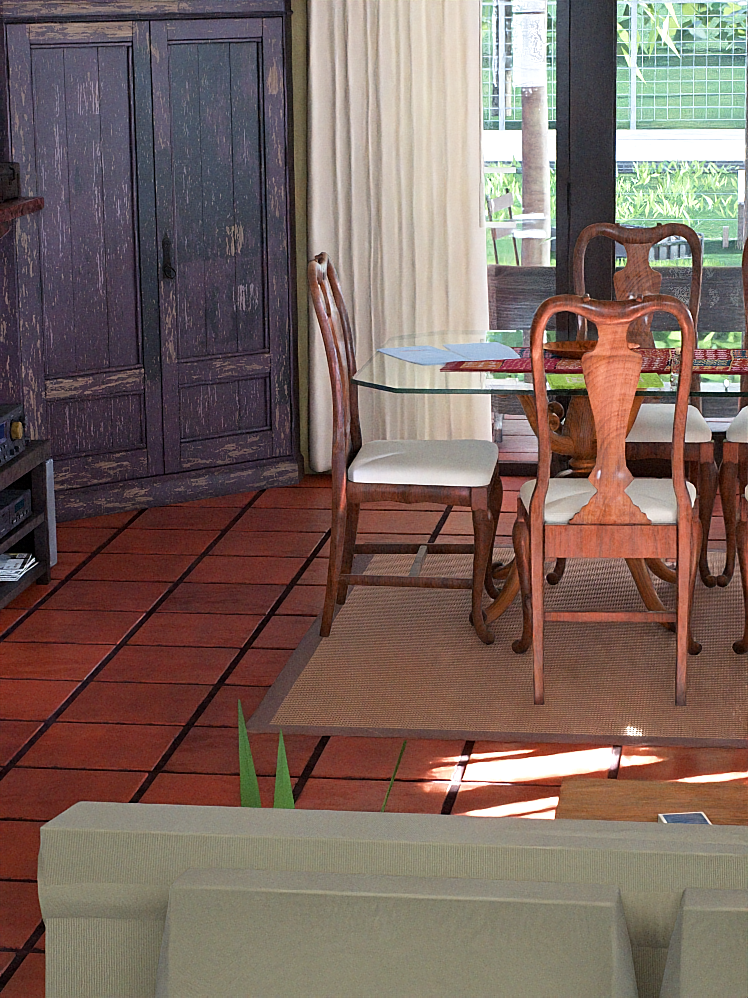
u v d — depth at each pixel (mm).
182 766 5738
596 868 2705
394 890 2667
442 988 2656
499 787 5558
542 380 6004
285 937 2688
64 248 8213
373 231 8692
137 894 2794
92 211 8256
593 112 8663
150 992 2803
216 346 8650
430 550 7132
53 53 8067
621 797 3264
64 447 8341
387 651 6673
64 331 8266
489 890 2671
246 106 8560
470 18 8450
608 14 8582
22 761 5792
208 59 8434
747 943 2612
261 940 2694
